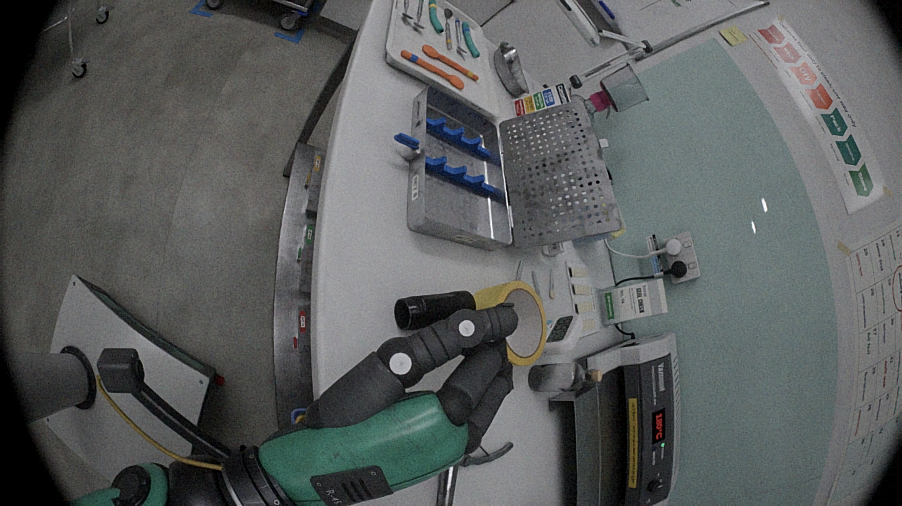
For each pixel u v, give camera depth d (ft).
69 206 0.984
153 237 1.972
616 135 2.583
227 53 2.903
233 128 2.936
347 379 0.455
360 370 0.467
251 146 3.107
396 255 0.956
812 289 1.070
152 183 2.019
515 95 2.012
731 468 1.185
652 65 2.304
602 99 2.070
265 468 0.327
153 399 0.230
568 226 1.160
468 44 1.747
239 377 2.353
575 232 1.140
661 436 1.302
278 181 3.317
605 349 1.726
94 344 0.790
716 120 1.807
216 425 1.945
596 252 2.258
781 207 1.353
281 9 3.720
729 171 1.727
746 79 1.527
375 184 0.973
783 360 1.162
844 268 0.836
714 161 1.833
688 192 2.009
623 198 2.474
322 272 0.764
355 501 0.366
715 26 1.693
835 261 0.920
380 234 0.935
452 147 1.329
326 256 0.784
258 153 3.169
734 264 1.645
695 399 1.655
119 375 0.180
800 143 1.186
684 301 1.925
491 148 1.457
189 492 0.193
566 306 1.654
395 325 0.877
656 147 2.259
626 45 2.533
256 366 2.540
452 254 1.135
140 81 1.785
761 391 1.240
